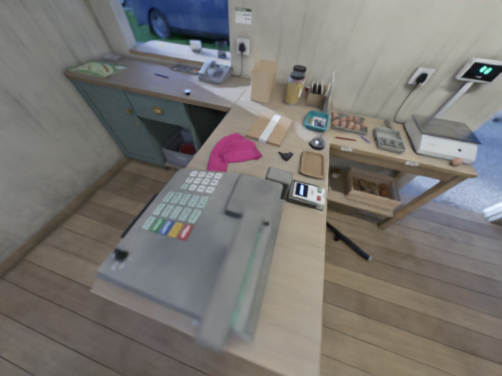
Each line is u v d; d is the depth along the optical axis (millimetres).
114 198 1697
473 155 988
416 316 1213
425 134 1045
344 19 974
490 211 1727
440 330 1170
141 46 1550
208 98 1131
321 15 989
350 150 1085
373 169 1658
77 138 1468
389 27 947
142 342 1069
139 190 1769
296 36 1091
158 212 440
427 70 1009
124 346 1054
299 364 387
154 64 1457
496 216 1671
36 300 1174
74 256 1356
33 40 1101
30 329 1083
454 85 1044
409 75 1071
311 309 451
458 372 1049
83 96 1414
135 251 381
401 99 1175
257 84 1053
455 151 1002
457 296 1301
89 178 1646
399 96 1166
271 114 1007
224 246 358
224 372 1005
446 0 828
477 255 1504
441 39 924
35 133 1220
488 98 1043
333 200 1528
